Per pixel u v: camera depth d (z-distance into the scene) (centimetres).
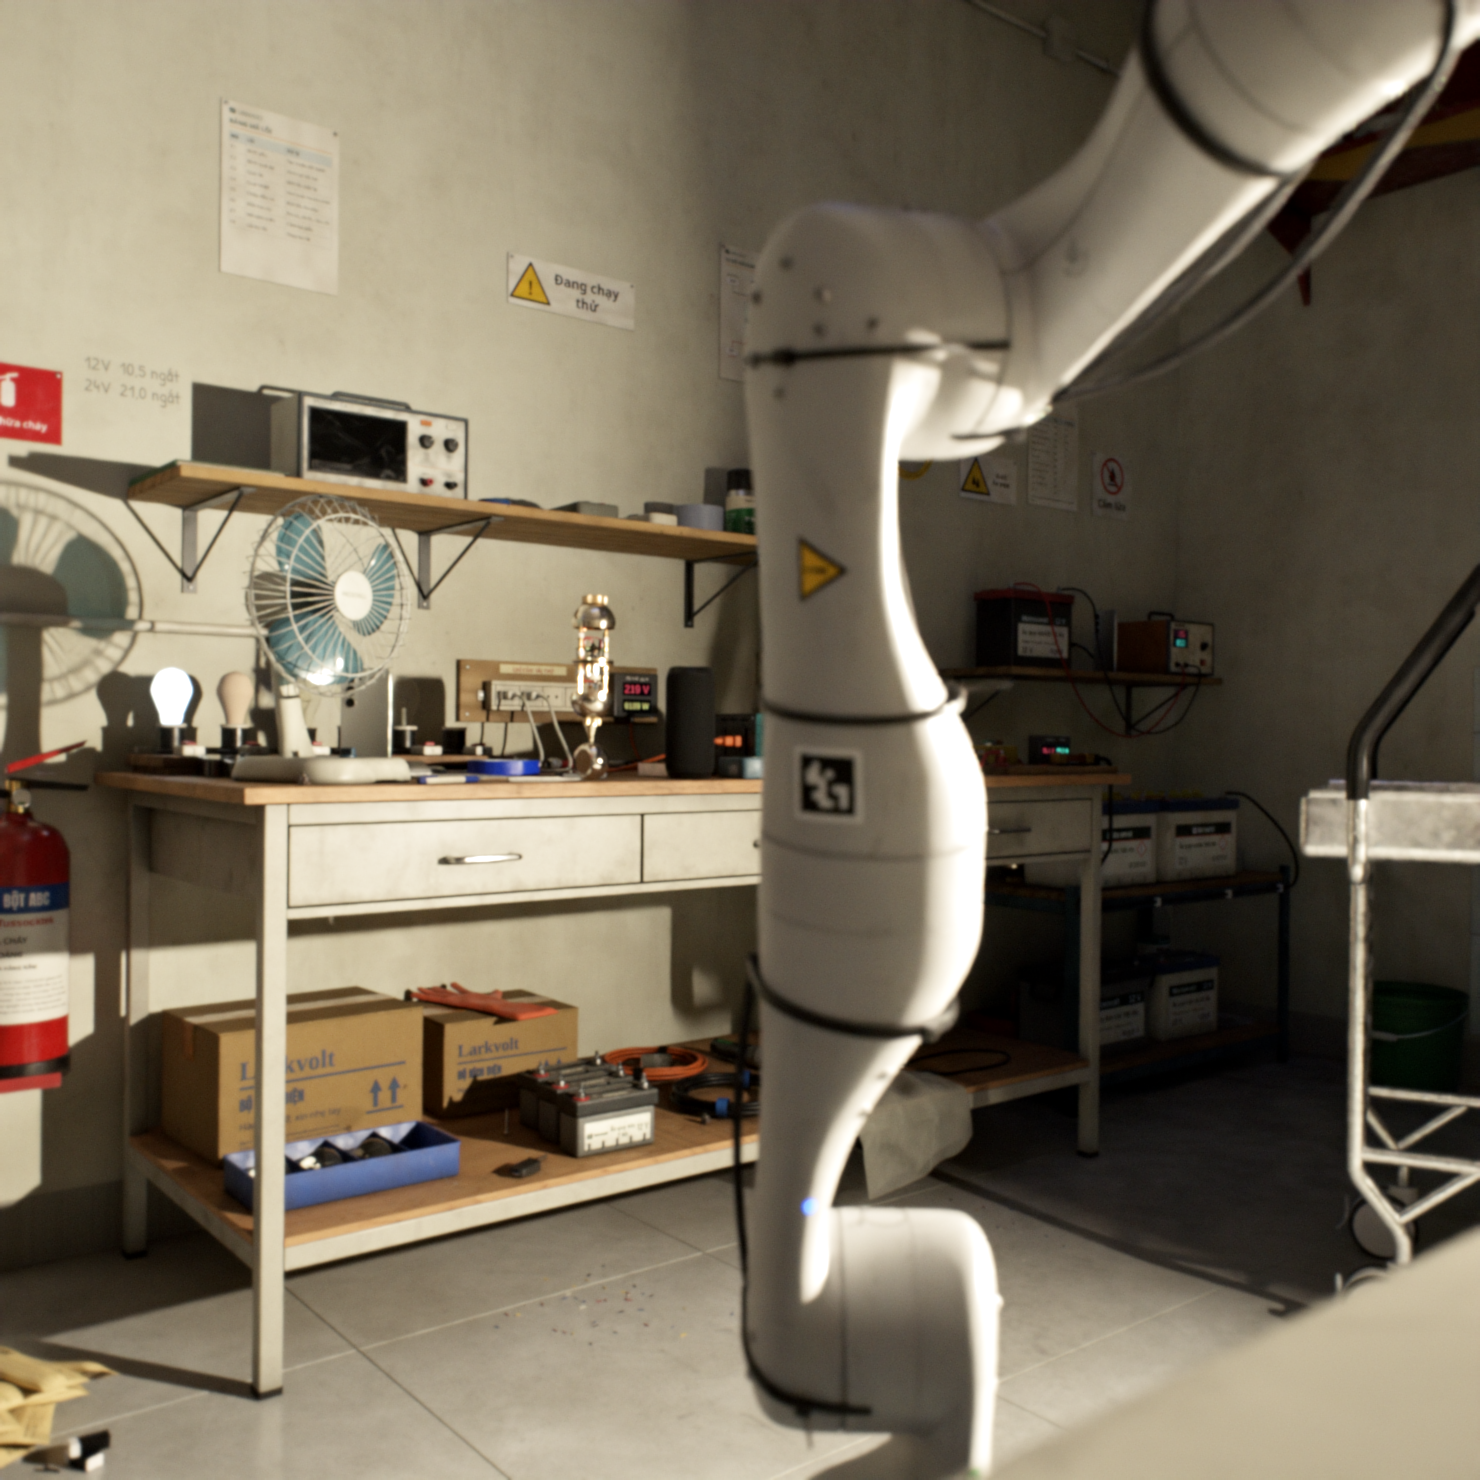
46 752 211.9
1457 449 349.5
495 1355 190.3
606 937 288.1
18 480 218.6
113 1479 157.9
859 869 53.2
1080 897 306.1
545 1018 245.4
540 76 276.4
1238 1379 22.3
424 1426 170.7
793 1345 57.4
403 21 258.2
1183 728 410.4
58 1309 203.9
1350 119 39.4
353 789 179.4
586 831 206.5
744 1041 61.8
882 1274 58.6
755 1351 59.4
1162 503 407.8
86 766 225.2
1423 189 356.5
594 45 284.2
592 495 284.9
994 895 330.7
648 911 294.6
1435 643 181.1
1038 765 277.3
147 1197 231.5
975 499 357.1
